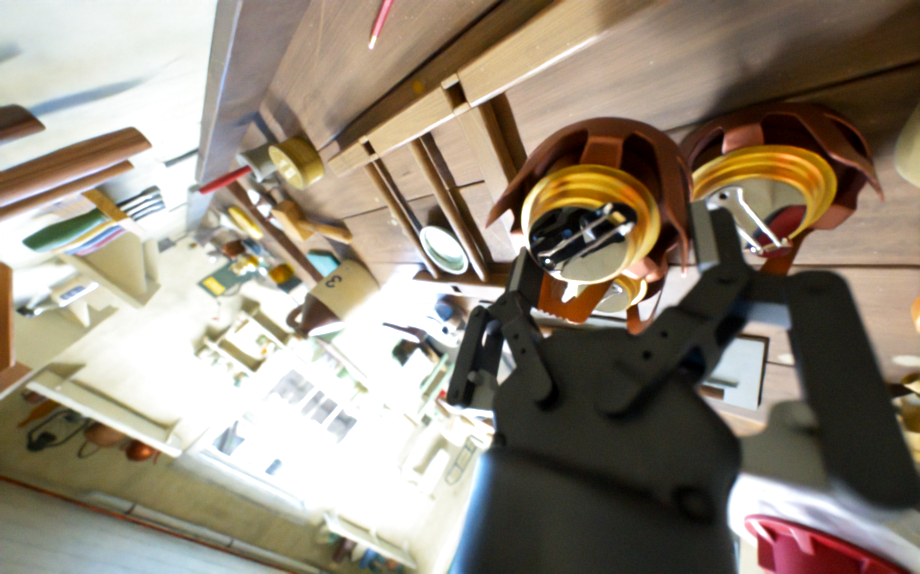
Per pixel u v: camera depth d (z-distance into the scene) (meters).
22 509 1.703
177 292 2.384
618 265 0.145
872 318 0.220
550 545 0.066
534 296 0.171
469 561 0.077
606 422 0.095
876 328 0.223
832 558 0.443
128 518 2.089
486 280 0.446
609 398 0.091
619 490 0.069
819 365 0.072
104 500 2.045
